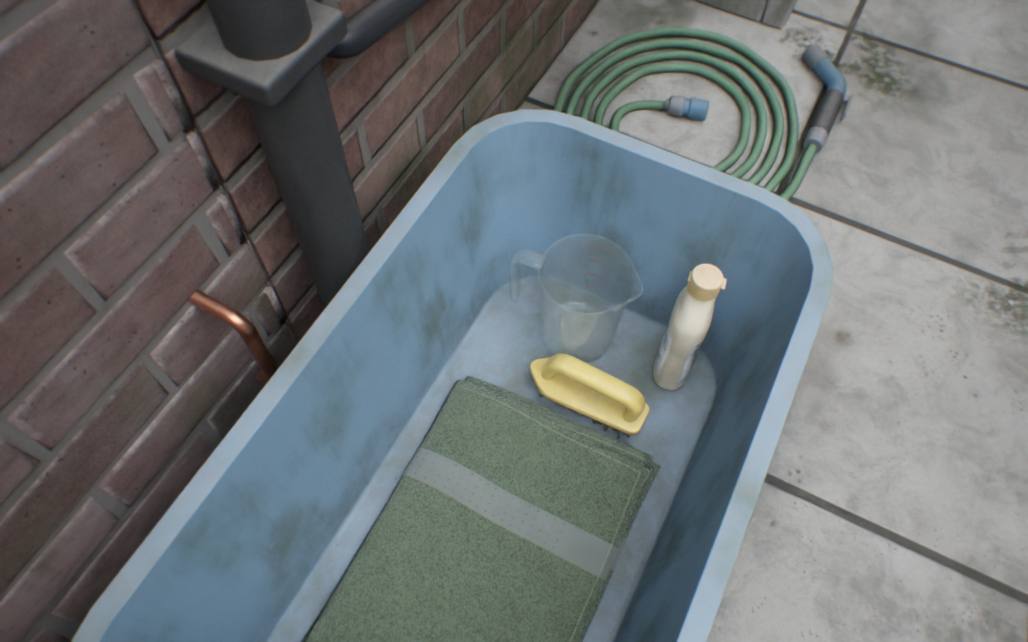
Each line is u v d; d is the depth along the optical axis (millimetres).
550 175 933
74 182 521
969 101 1309
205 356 752
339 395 774
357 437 843
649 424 965
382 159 909
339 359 749
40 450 601
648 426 964
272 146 621
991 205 1186
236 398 834
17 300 523
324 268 767
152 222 606
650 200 891
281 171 647
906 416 990
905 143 1251
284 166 640
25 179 486
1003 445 973
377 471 918
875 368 1026
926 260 1125
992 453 967
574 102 1255
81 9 473
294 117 593
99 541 716
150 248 616
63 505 649
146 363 675
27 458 589
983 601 869
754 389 777
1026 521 922
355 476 873
